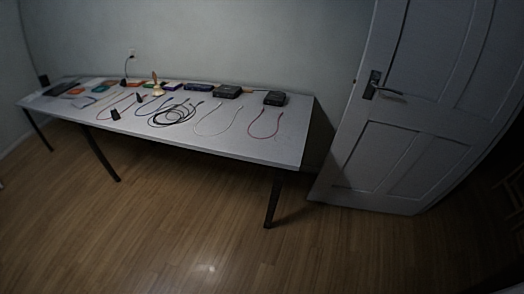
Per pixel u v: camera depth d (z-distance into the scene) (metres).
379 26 0.559
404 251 1.031
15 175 1.319
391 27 0.545
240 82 1.225
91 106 1.005
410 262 0.956
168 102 1.027
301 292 0.876
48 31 1.200
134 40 1.157
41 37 1.269
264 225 1.195
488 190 1.389
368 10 0.724
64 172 1.462
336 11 0.779
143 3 0.938
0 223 0.855
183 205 1.337
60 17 1.068
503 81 0.470
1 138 1.424
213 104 1.012
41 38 1.280
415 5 0.456
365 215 1.298
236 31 0.990
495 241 0.899
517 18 0.250
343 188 1.222
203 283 0.905
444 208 1.285
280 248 1.113
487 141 0.674
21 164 1.456
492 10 0.299
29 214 1.032
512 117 0.550
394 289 0.820
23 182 1.275
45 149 1.692
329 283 0.912
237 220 1.269
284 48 1.000
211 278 0.935
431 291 0.743
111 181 1.449
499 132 0.639
